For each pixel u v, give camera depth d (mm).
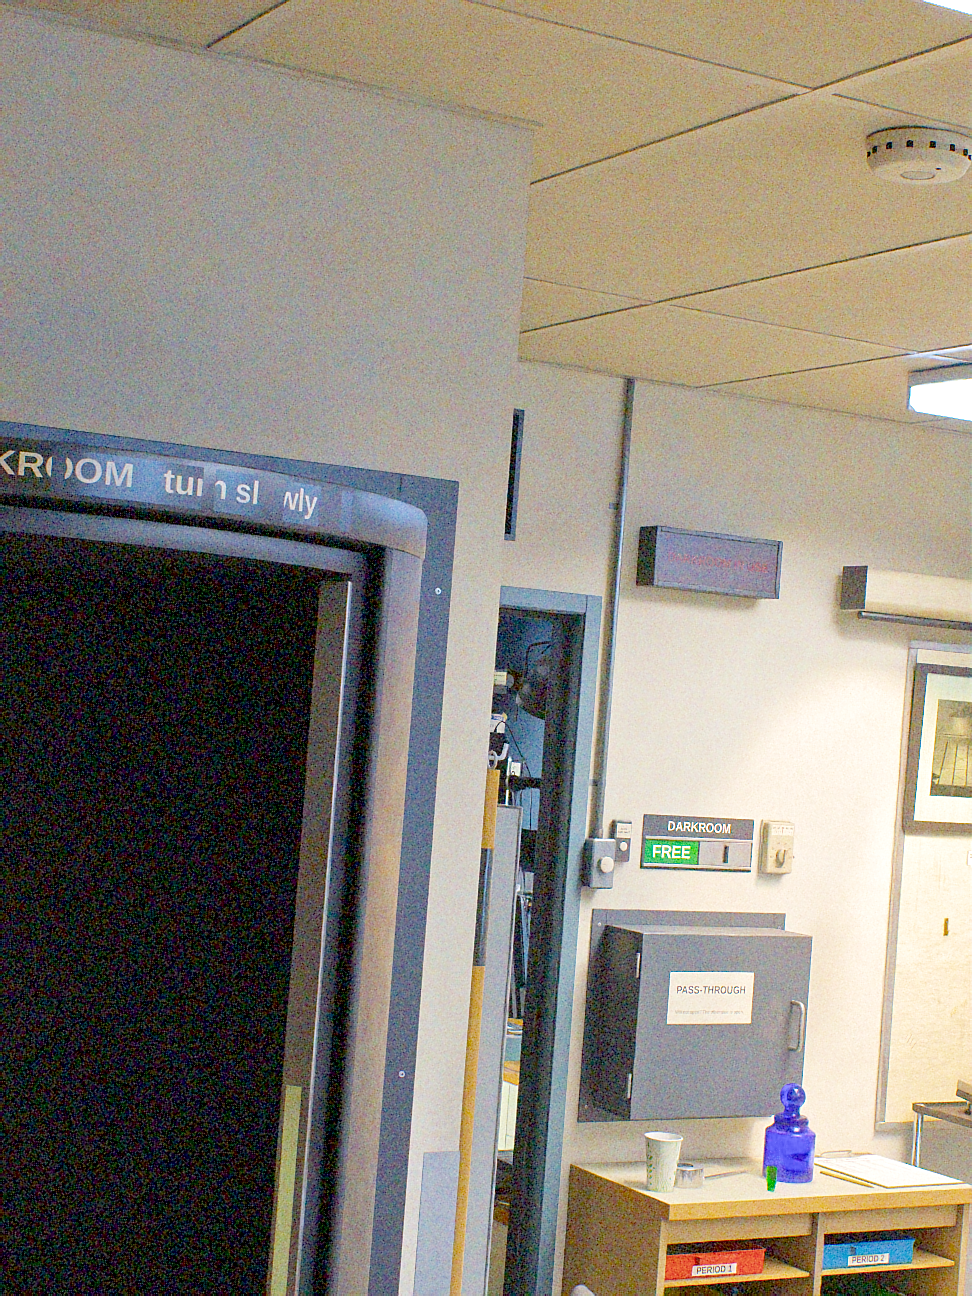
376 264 2719
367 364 2714
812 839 5074
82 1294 2973
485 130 2791
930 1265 4824
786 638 5030
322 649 2326
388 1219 2734
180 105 2590
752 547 4898
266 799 2880
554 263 3665
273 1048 2835
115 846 2989
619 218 3303
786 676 5031
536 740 8300
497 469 2807
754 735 4990
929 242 3297
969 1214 5323
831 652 5094
